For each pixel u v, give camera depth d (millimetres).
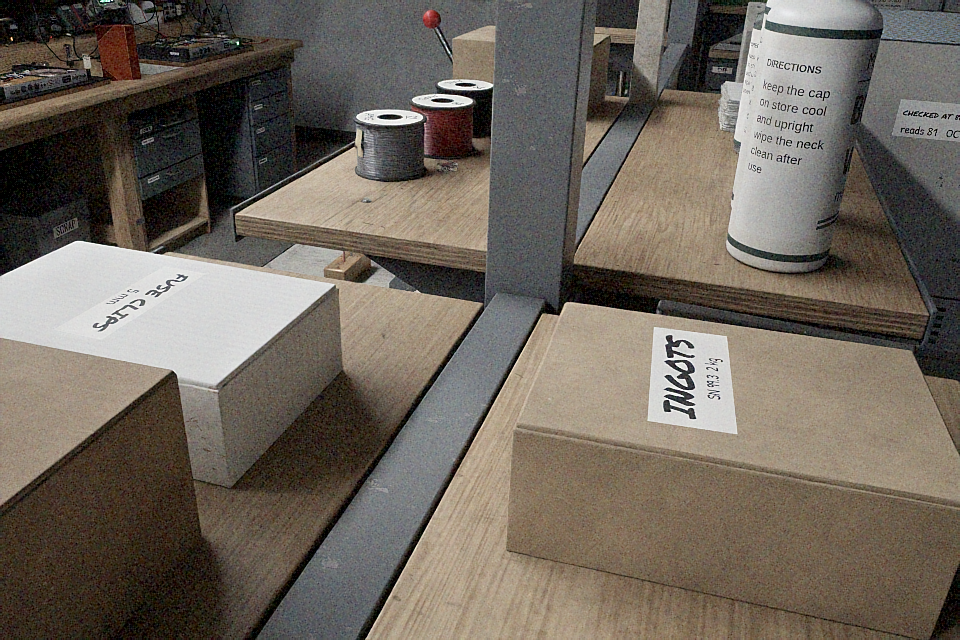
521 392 492
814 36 588
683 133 1100
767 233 659
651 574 352
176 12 4819
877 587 325
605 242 723
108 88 3426
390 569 358
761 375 382
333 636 324
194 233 4320
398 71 5809
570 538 356
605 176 910
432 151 948
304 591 345
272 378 424
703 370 382
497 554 367
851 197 866
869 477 313
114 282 473
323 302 467
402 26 5663
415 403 481
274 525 379
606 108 1228
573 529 353
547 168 572
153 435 323
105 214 3906
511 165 579
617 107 1237
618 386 368
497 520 387
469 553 367
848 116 613
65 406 305
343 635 325
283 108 4872
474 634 326
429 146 946
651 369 381
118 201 3732
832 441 334
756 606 344
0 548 254
